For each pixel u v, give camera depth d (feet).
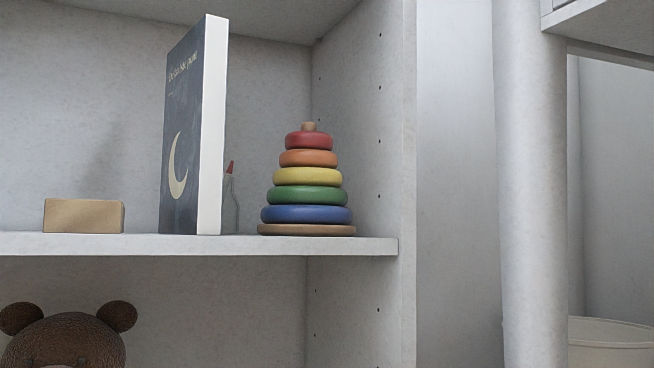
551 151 1.660
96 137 2.256
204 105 1.564
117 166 2.280
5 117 2.126
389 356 1.789
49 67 2.206
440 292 2.971
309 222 1.787
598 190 3.367
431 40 3.096
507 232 1.707
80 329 1.723
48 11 2.223
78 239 1.384
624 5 1.478
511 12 1.731
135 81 2.340
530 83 1.644
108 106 2.286
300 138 1.888
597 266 3.343
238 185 2.486
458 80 3.151
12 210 2.108
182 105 1.733
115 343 1.794
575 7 1.551
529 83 1.643
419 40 3.062
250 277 2.471
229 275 2.433
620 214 3.212
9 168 2.117
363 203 2.040
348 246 1.695
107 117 2.280
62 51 2.231
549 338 1.603
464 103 3.154
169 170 1.816
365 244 1.720
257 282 2.482
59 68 2.221
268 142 2.564
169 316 2.312
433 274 2.963
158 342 2.285
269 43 2.610
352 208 2.131
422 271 2.935
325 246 1.663
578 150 3.501
